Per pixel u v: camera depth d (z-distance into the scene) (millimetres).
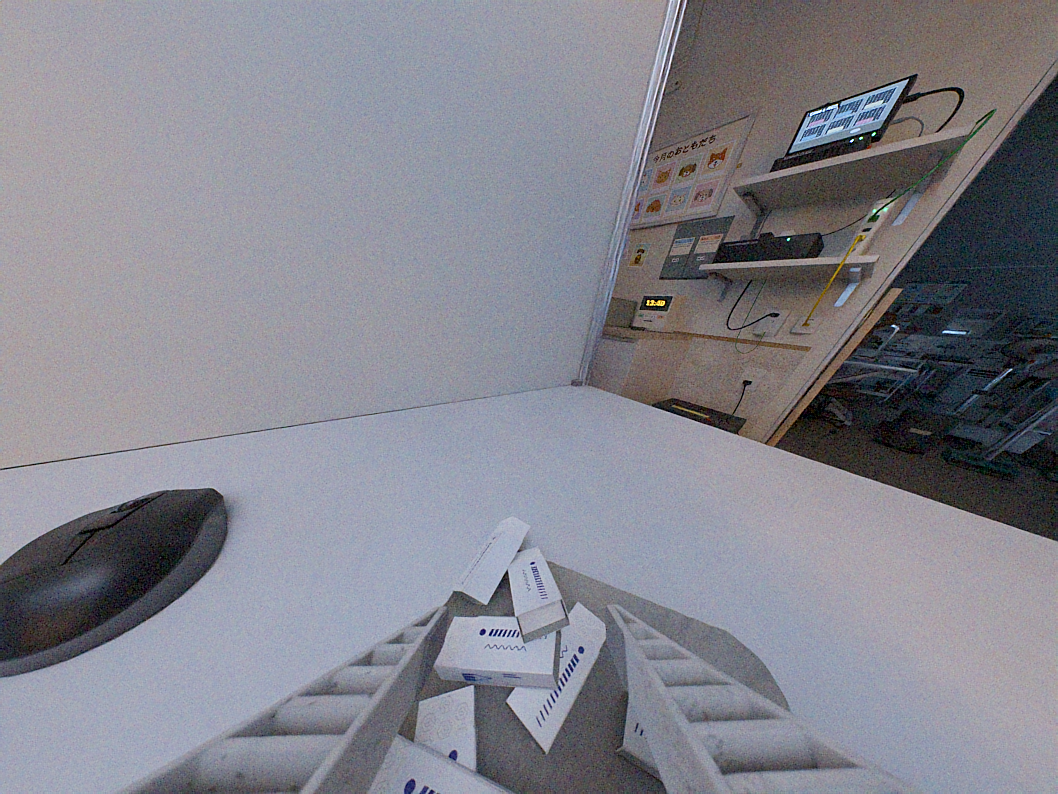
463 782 70
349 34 187
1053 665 133
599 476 252
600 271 459
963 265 3615
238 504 179
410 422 322
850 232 767
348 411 314
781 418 994
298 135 195
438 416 347
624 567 162
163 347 205
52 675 97
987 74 575
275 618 120
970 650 136
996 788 93
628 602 134
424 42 210
